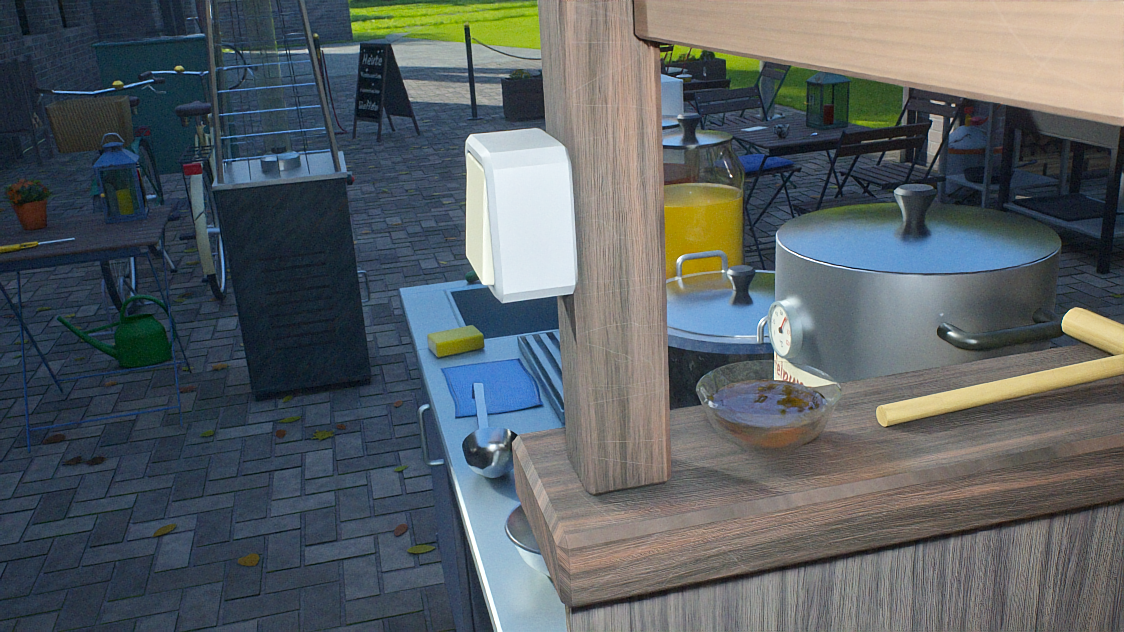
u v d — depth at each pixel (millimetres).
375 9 36058
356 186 7752
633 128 490
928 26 239
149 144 6299
